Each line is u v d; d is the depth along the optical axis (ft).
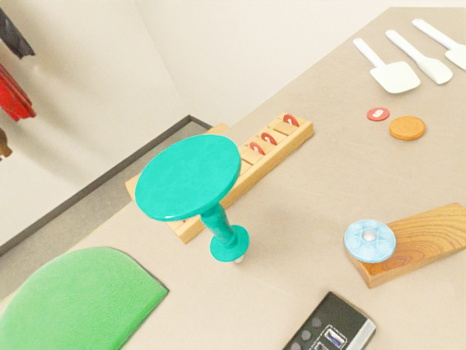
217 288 1.157
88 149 6.902
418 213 1.125
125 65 6.685
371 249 0.908
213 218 0.978
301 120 1.613
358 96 1.743
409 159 1.314
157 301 1.167
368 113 1.596
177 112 7.943
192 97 7.192
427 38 1.957
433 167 1.248
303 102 1.869
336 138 1.549
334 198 1.288
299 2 3.140
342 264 1.076
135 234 1.498
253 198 1.429
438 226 1.036
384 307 0.940
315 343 0.845
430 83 1.631
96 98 6.582
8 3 5.132
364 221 0.989
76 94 6.311
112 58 6.467
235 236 1.095
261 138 1.604
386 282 0.989
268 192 1.427
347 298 0.991
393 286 0.974
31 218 6.724
